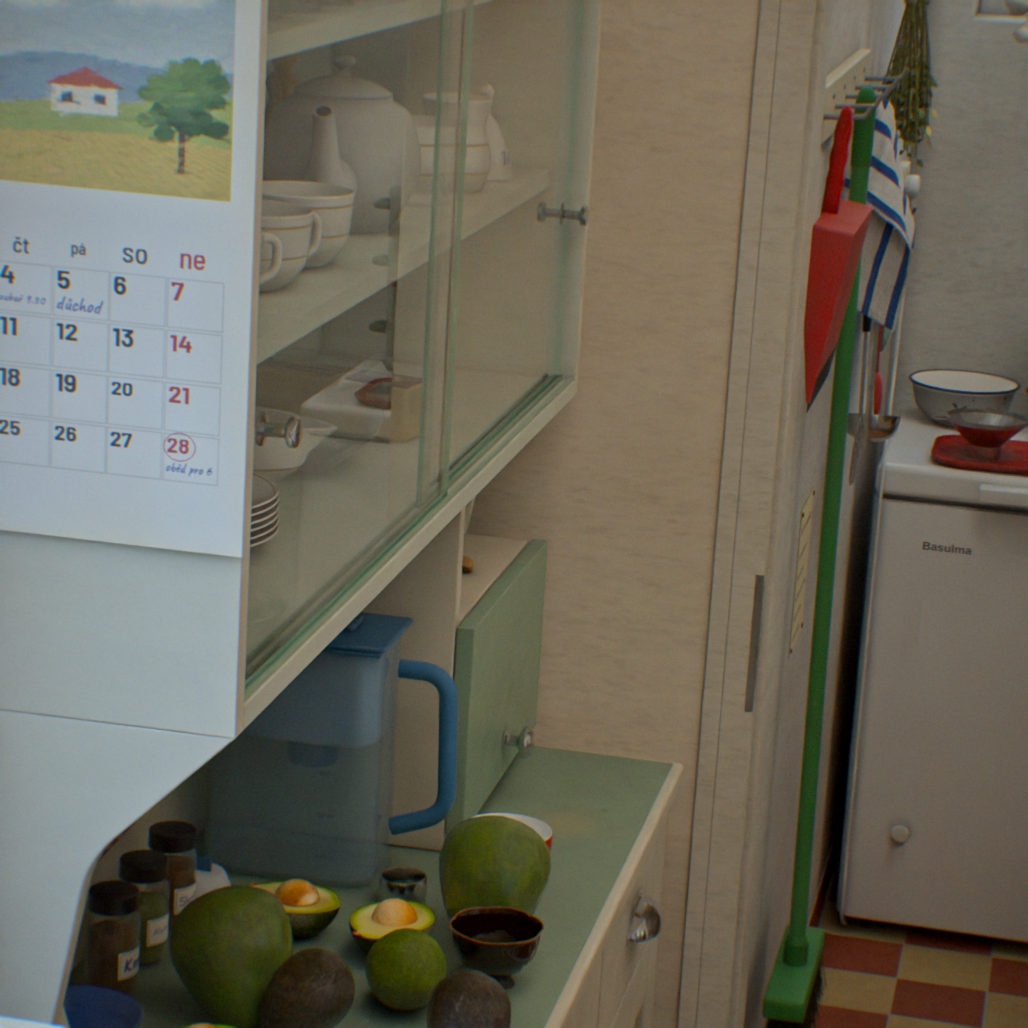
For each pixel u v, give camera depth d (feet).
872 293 12.501
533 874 8.154
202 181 5.714
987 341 16.878
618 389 9.985
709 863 10.335
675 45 9.644
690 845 10.349
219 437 5.838
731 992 10.533
